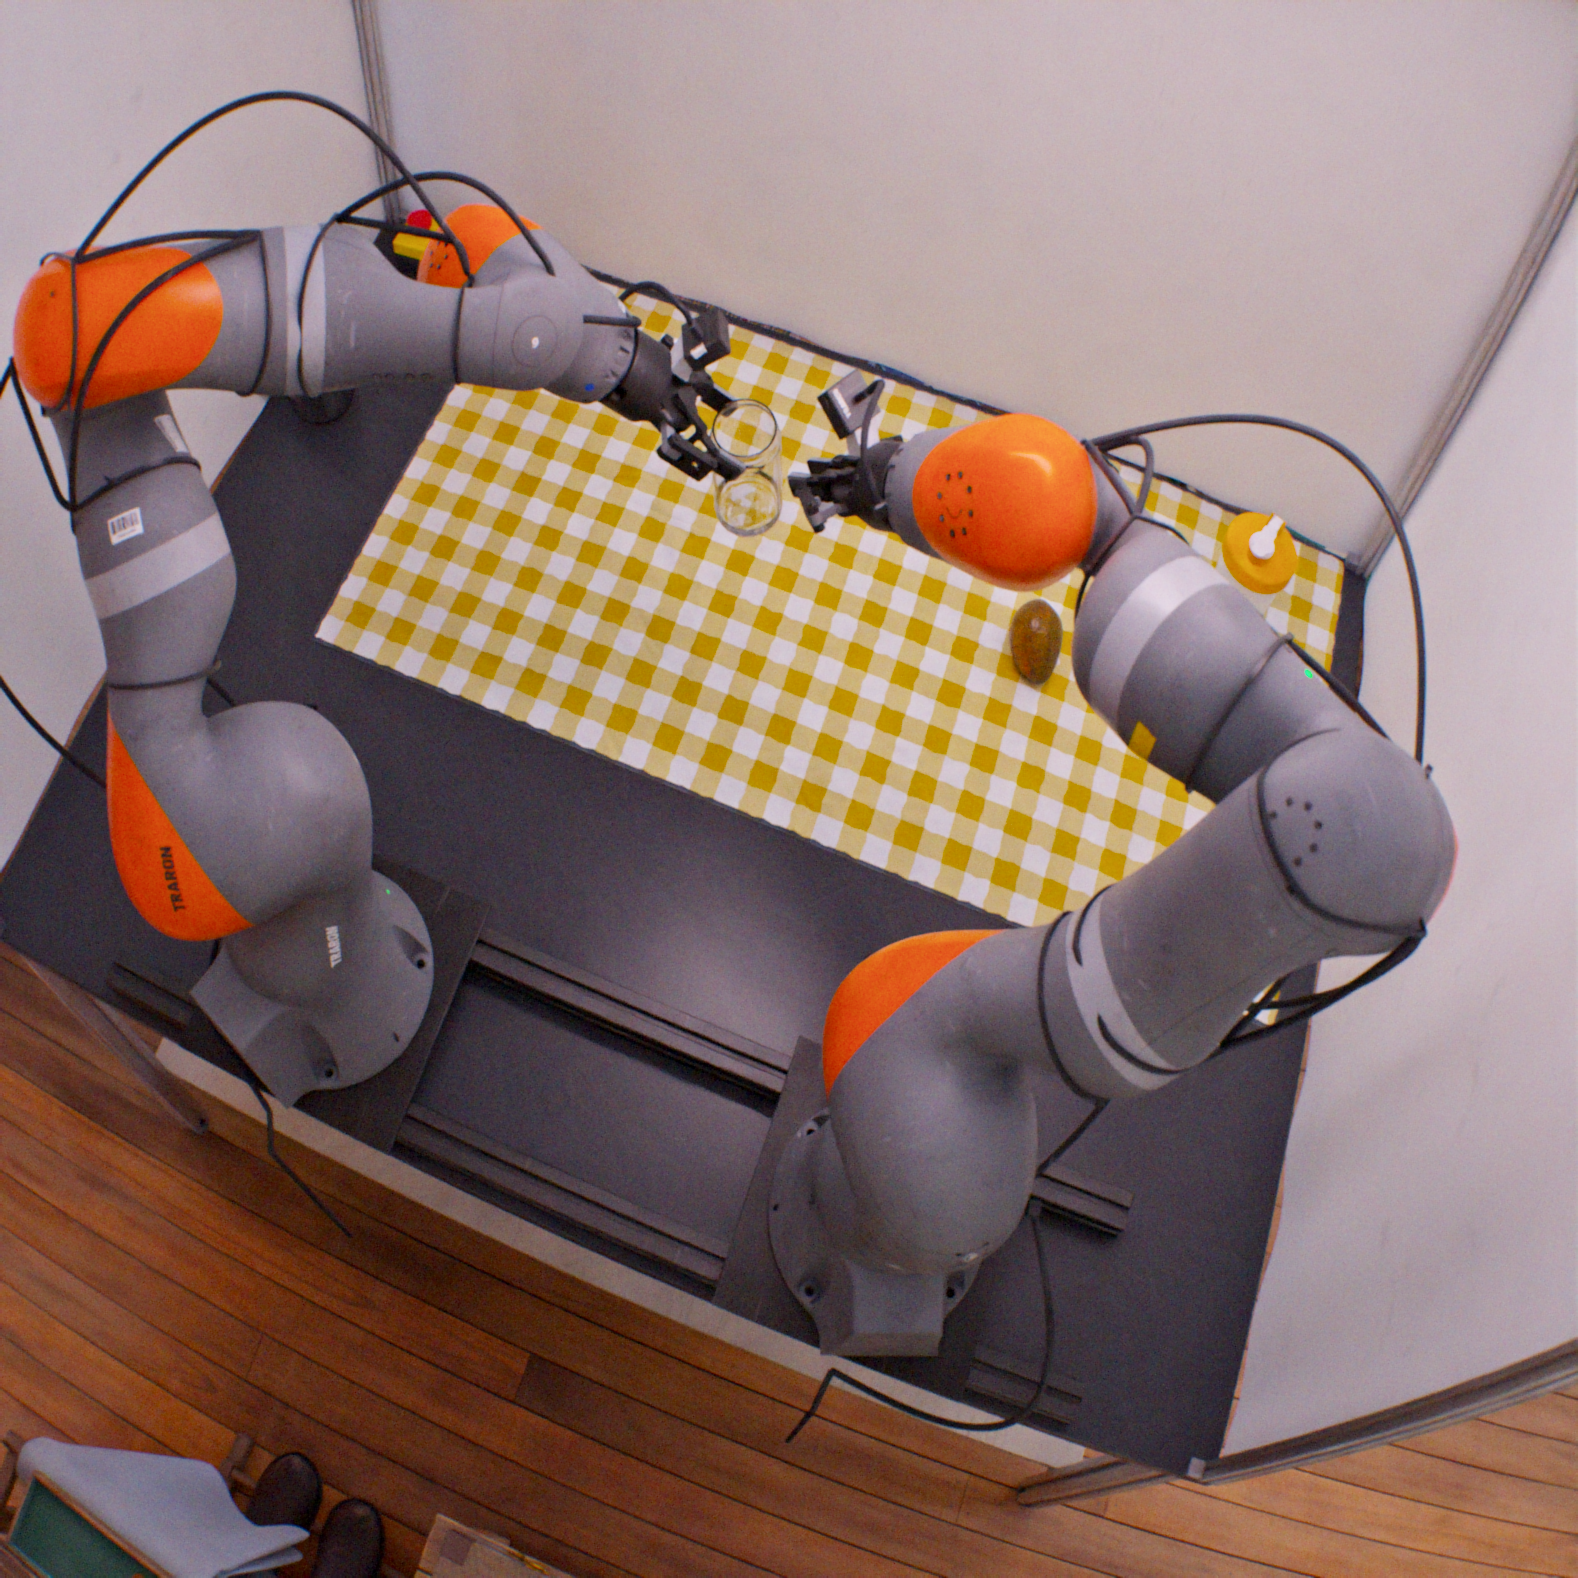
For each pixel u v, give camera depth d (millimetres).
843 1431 2196
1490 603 1402
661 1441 2169
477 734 1728
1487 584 1421
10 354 1325
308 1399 2142
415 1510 2084
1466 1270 1011
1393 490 1824
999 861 1707
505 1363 2201
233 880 1146
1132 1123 1581
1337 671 1867
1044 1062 1020
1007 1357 1423
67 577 1576
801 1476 2161
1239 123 1478
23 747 1580
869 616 1839
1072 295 1796
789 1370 2233
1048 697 1809
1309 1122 1526
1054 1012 998
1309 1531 2149
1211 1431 1436
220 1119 2324
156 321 1000
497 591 1815
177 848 1126
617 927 1637
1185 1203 1545
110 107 1334
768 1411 2202
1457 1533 2143
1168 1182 1554
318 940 1310
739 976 1623
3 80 1128
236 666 1744
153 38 1351
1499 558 1397
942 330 1924
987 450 1075
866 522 1265
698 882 1668
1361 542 1927
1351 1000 1529
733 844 1691
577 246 2049
